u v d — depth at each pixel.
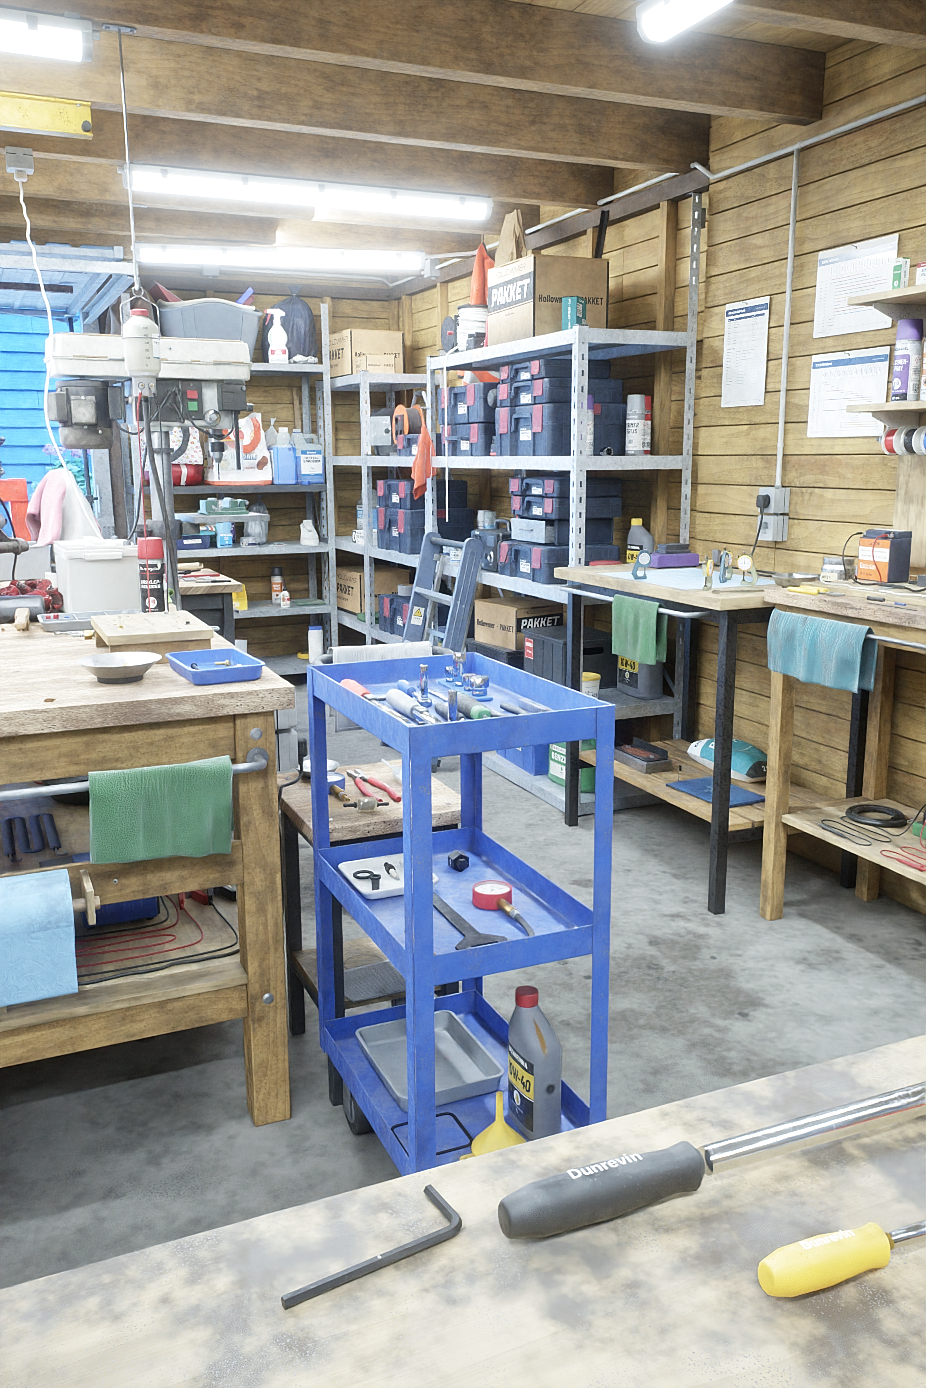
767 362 3.491
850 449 3.201
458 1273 0.519
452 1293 0.506
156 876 1.973
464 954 1.635
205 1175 2.005
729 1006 2.599
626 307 4.263
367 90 3.261
